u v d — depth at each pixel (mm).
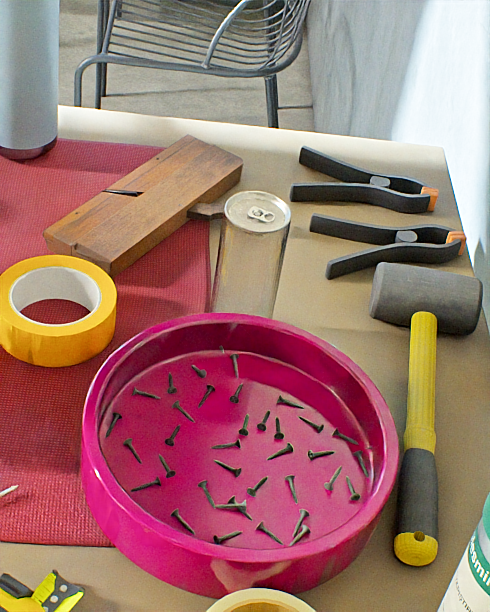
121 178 1080
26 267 935
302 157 1176
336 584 773
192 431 839
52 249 1008
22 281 929
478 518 835
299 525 784
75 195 1087
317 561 737
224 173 1105
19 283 925
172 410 852
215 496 795
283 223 857
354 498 811
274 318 983
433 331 947
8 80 1045
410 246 1056
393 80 1834
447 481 860
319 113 2773
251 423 854
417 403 883
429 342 935
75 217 1022
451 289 960
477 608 621
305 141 1219
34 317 944
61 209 1067
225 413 858
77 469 822
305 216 1110
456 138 1382
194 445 828
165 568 740
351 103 2265
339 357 872
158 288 994
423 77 1606
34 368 897
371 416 846
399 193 1123
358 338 977
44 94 1070
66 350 887
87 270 942
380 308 968
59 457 829
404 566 792
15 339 886
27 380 886
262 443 840
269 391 883
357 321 994
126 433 827
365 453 848
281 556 721
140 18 3189
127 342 849
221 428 845
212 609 717
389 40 1905
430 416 875
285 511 794
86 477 780
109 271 980
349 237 1083
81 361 904
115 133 1184
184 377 880
